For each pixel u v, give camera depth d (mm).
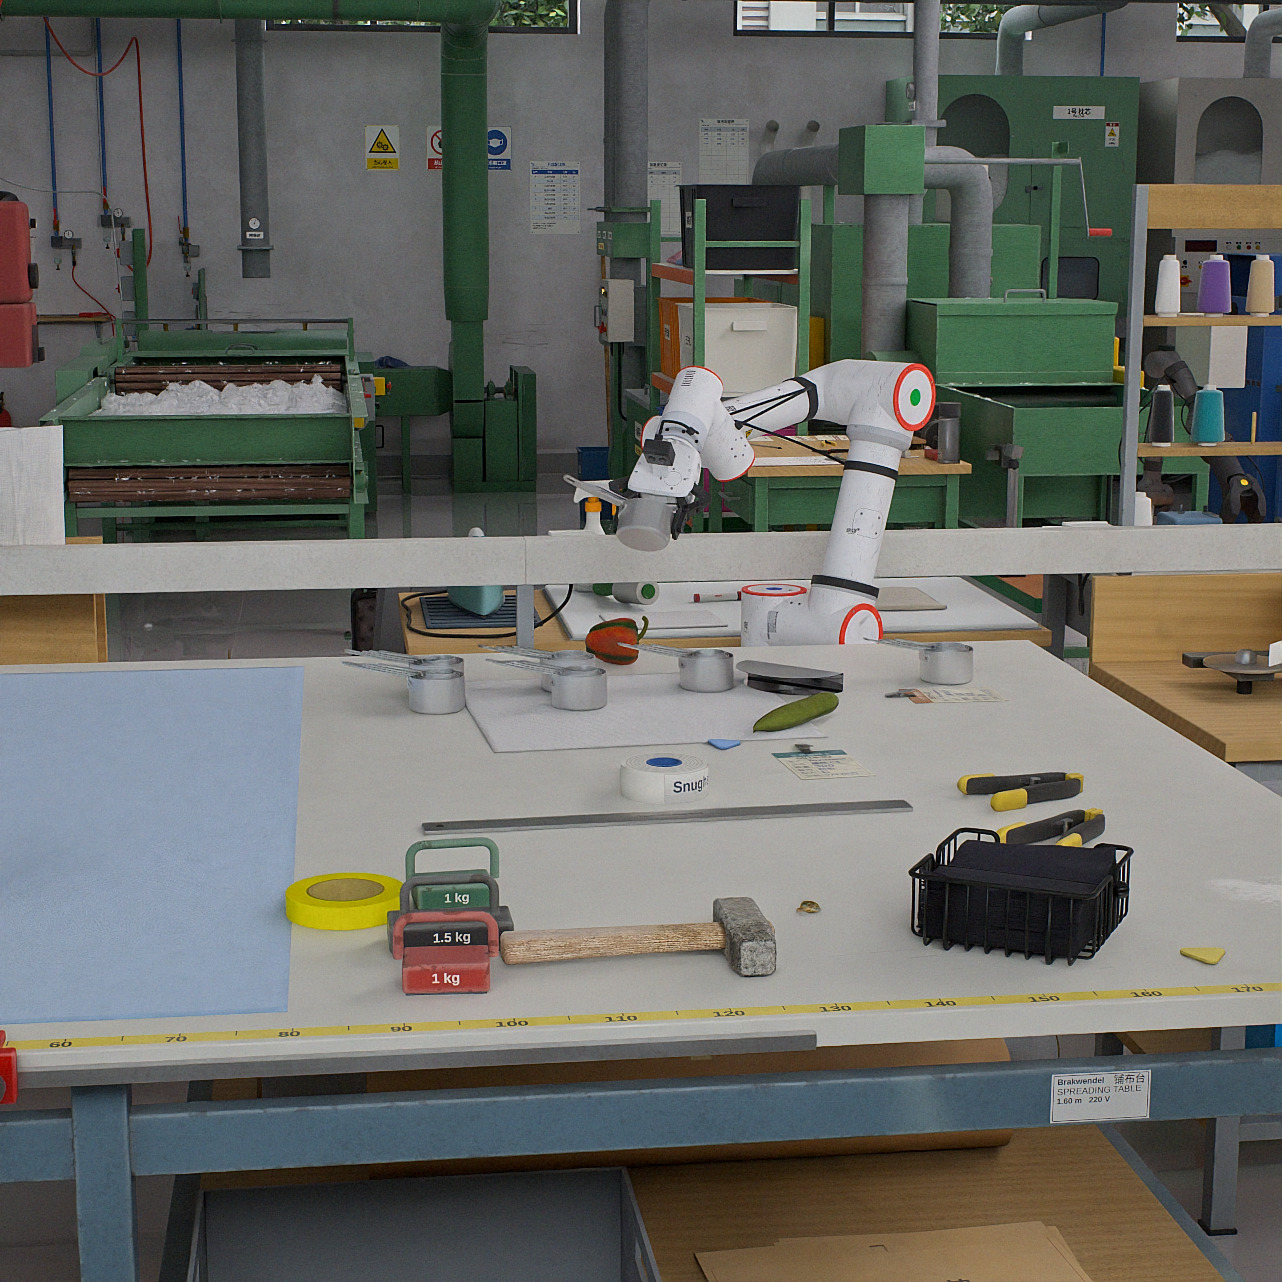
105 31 12717
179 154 12898
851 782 2914
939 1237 2939
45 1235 3524
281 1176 3130
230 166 12948
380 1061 2011
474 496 12456
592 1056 2038
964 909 2245
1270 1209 3625
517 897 2427
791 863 2555
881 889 2459
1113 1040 4018
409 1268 2669
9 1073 1949
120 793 2850
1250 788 2889
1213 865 2551
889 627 4204
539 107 13123
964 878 2269
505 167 13157
